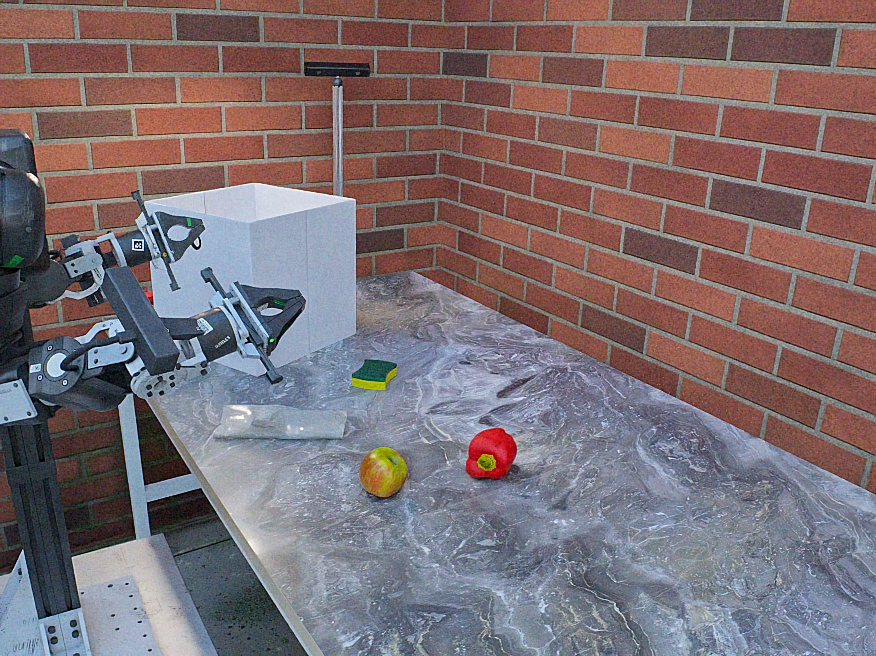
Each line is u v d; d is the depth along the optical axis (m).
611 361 1.902
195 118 1.902
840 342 1.389
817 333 1.425
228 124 1.954
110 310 1.930
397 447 1.291
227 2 1.856
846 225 1.342
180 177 1.927
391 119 2.216
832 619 0.915
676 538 1.070
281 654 1.765
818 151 1.362
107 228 1.864
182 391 1.464
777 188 1.444
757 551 1.044
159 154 1.880
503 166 2.126
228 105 1.938
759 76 1.434
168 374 0.806
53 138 1.732
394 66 2.168
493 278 2.253
